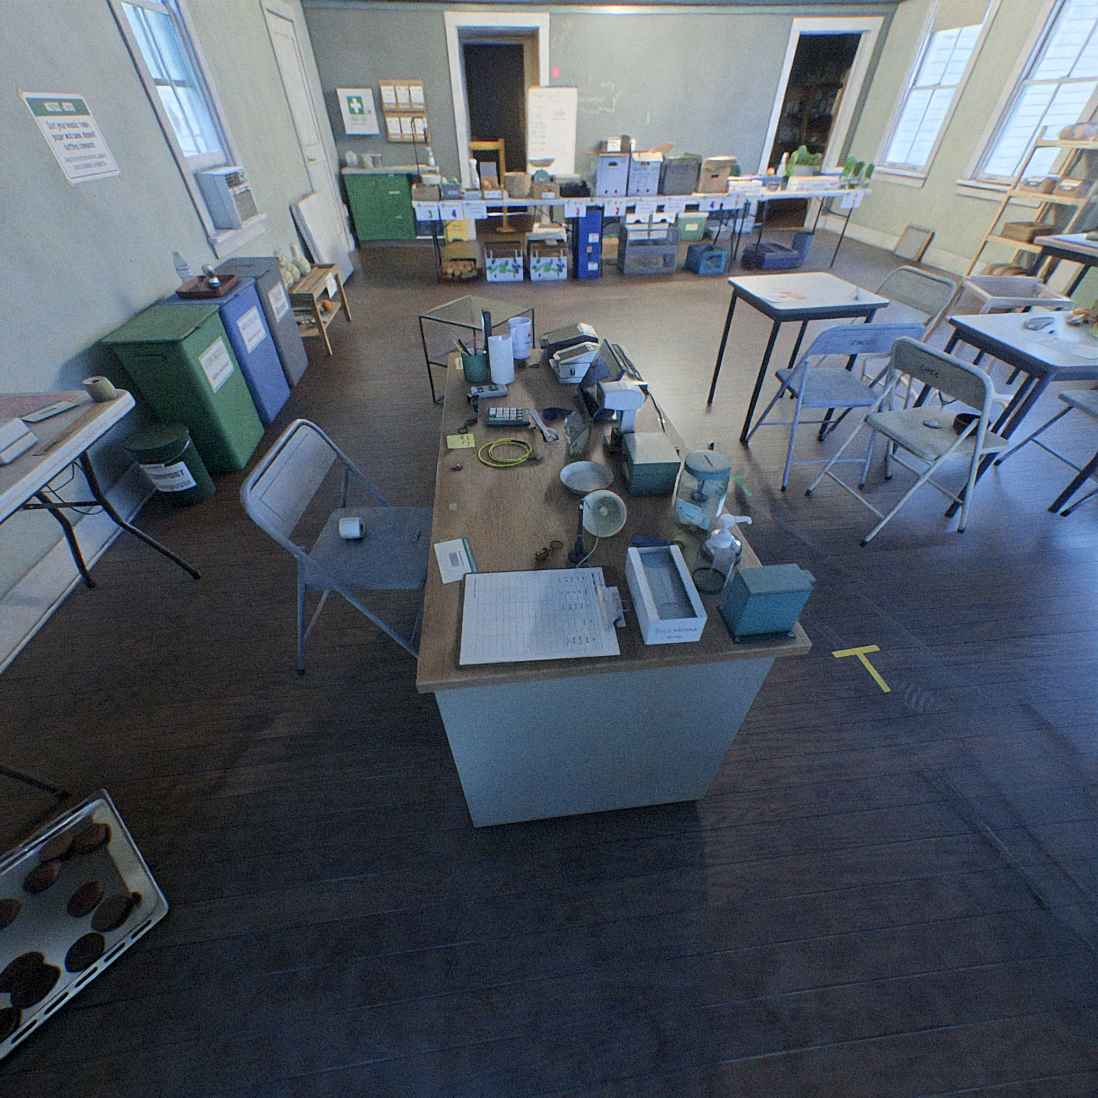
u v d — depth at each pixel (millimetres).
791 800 1393
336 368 3694
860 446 2828
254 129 4081
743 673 950
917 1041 1046
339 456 1598
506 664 840
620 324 4427
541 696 922
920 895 1231
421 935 1171
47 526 1953
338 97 5966
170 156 2942
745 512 2375
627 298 5017
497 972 1121
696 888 1238
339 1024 1063
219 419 2469
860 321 4432
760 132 6775
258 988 1107
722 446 2837
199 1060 1029
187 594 1986
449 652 862
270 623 1873
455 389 1667
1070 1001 1095
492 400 1604
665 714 1025
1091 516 2341
